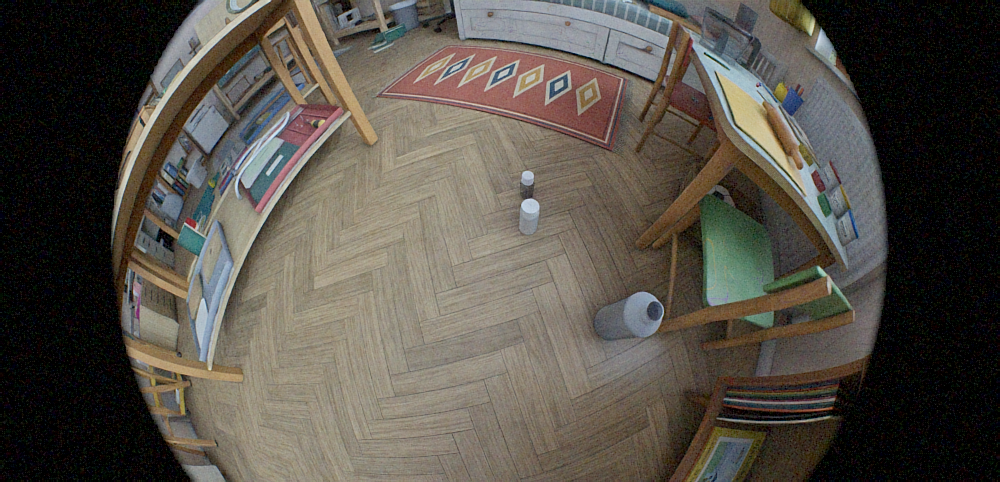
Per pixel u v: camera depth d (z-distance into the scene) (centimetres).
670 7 66.8
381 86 106.5
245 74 139.5
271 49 44.5
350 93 62.0
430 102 92.9
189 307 35.6
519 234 65.1
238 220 51.9
